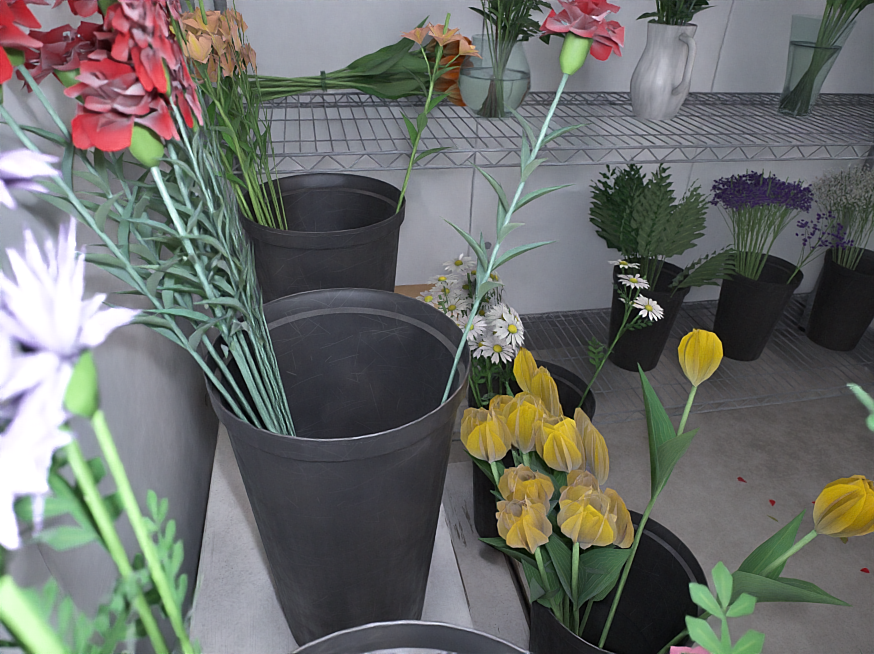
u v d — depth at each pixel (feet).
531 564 1.908
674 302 4.512
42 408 0.388
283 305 1.749
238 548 2.289
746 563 1.930
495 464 1.873
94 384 0.469
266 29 4.037
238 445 1.416
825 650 3.433
